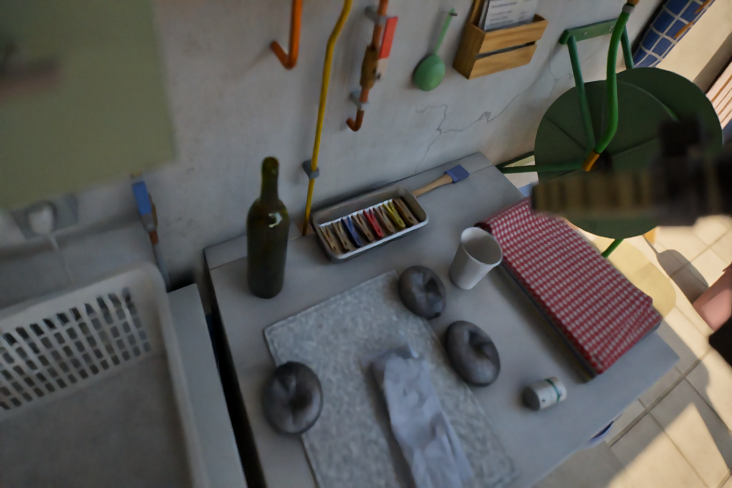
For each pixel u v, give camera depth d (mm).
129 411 591
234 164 681
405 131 814
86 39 195
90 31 193
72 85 206
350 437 556
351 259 770
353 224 829
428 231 815
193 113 582
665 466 1190
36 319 486
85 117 221
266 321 684
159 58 216
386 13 567
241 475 538
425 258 769
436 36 677
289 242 799
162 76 224
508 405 581
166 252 756
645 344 635
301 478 526
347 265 761
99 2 186
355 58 638
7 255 609
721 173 209
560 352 634
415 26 644
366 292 716
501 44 682
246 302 709
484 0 658
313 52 598
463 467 515
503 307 694
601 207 250
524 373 613
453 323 648
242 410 664
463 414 572
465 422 564
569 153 893
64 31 188
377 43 587
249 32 536
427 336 656
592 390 589
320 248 789
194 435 379
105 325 549
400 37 647
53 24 184
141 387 615
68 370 635
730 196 205
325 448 547
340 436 557
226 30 521
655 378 595
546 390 562
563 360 624
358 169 832
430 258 769
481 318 681
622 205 241
